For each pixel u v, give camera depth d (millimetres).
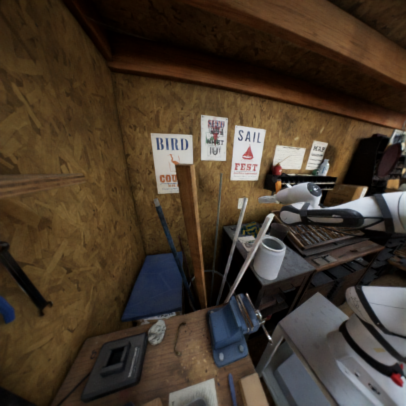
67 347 308
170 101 709
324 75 767
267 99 844
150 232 975
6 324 204
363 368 339
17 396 199
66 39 349
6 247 204
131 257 753
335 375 368
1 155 212
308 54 626
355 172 1268
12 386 202
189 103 738
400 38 513
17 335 216
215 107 782
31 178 130
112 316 512
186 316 439
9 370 201
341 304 1147
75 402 258
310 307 568
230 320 365
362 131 1187
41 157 280
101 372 268
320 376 367
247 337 793
